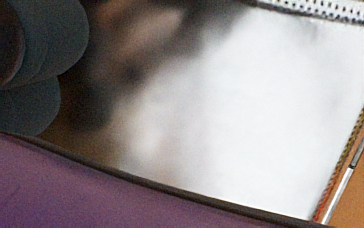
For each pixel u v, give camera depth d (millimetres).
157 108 171
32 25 107
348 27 169
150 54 165
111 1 160
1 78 104
